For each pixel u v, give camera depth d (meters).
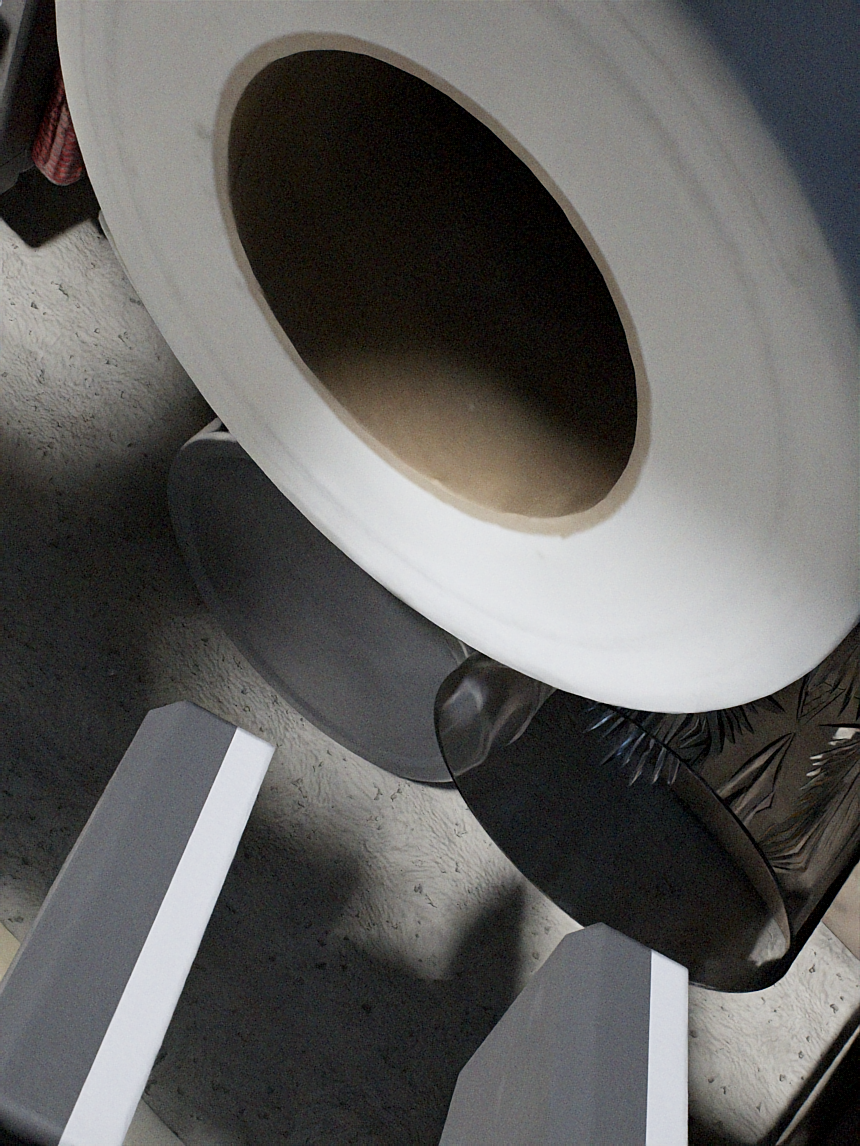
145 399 0.528
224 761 0.139
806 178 0.233
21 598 0.498
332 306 0.331
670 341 0.263
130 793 0.132
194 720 0.142
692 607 0.297
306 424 0.339
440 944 0.504
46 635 0.497
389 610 0.440
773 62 0.232
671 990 0.144
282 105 0.310
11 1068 0.106
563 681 0.336
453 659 0.435
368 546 0.352
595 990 0.140
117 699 0.498
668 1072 0.135
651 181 0.247
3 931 0.468
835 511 0.262
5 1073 0.105
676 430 0.273
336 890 0.500
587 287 0.351
